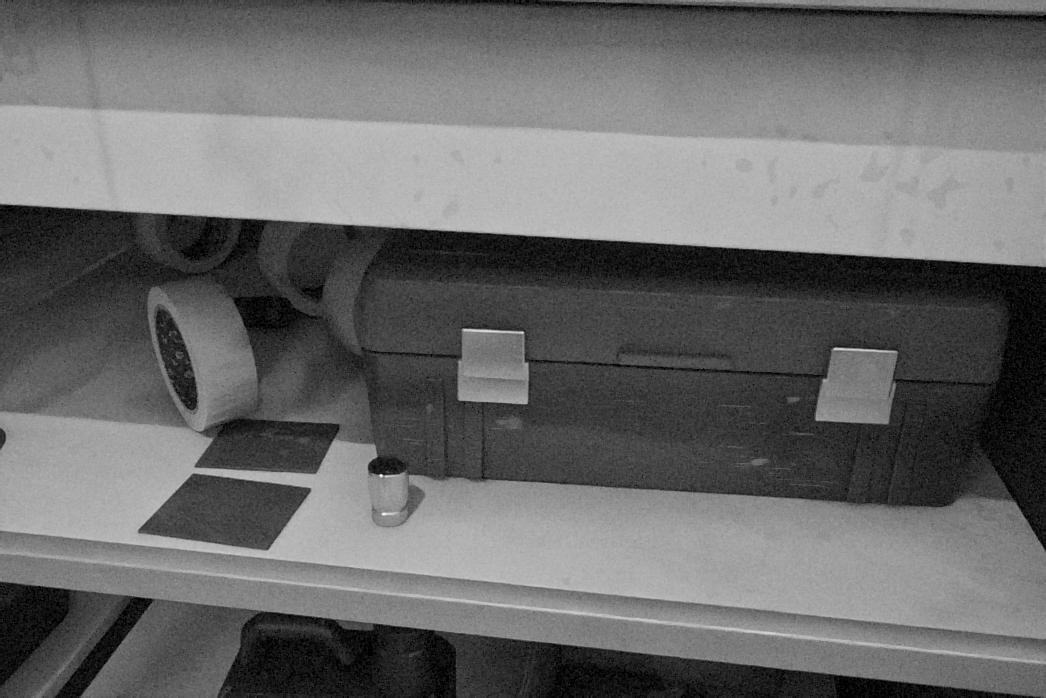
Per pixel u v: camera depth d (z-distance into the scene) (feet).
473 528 1.909
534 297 1.870
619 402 1.949
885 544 1.885
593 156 1.333
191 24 1.335
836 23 1.218
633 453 2.005
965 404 1.881
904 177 1.286
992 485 2.096
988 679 1.614
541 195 1.367
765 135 1.288
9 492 1.996
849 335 1.843
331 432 2.244
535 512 1.965
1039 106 1.225
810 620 1.672
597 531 1.907
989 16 1.203
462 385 1.939
